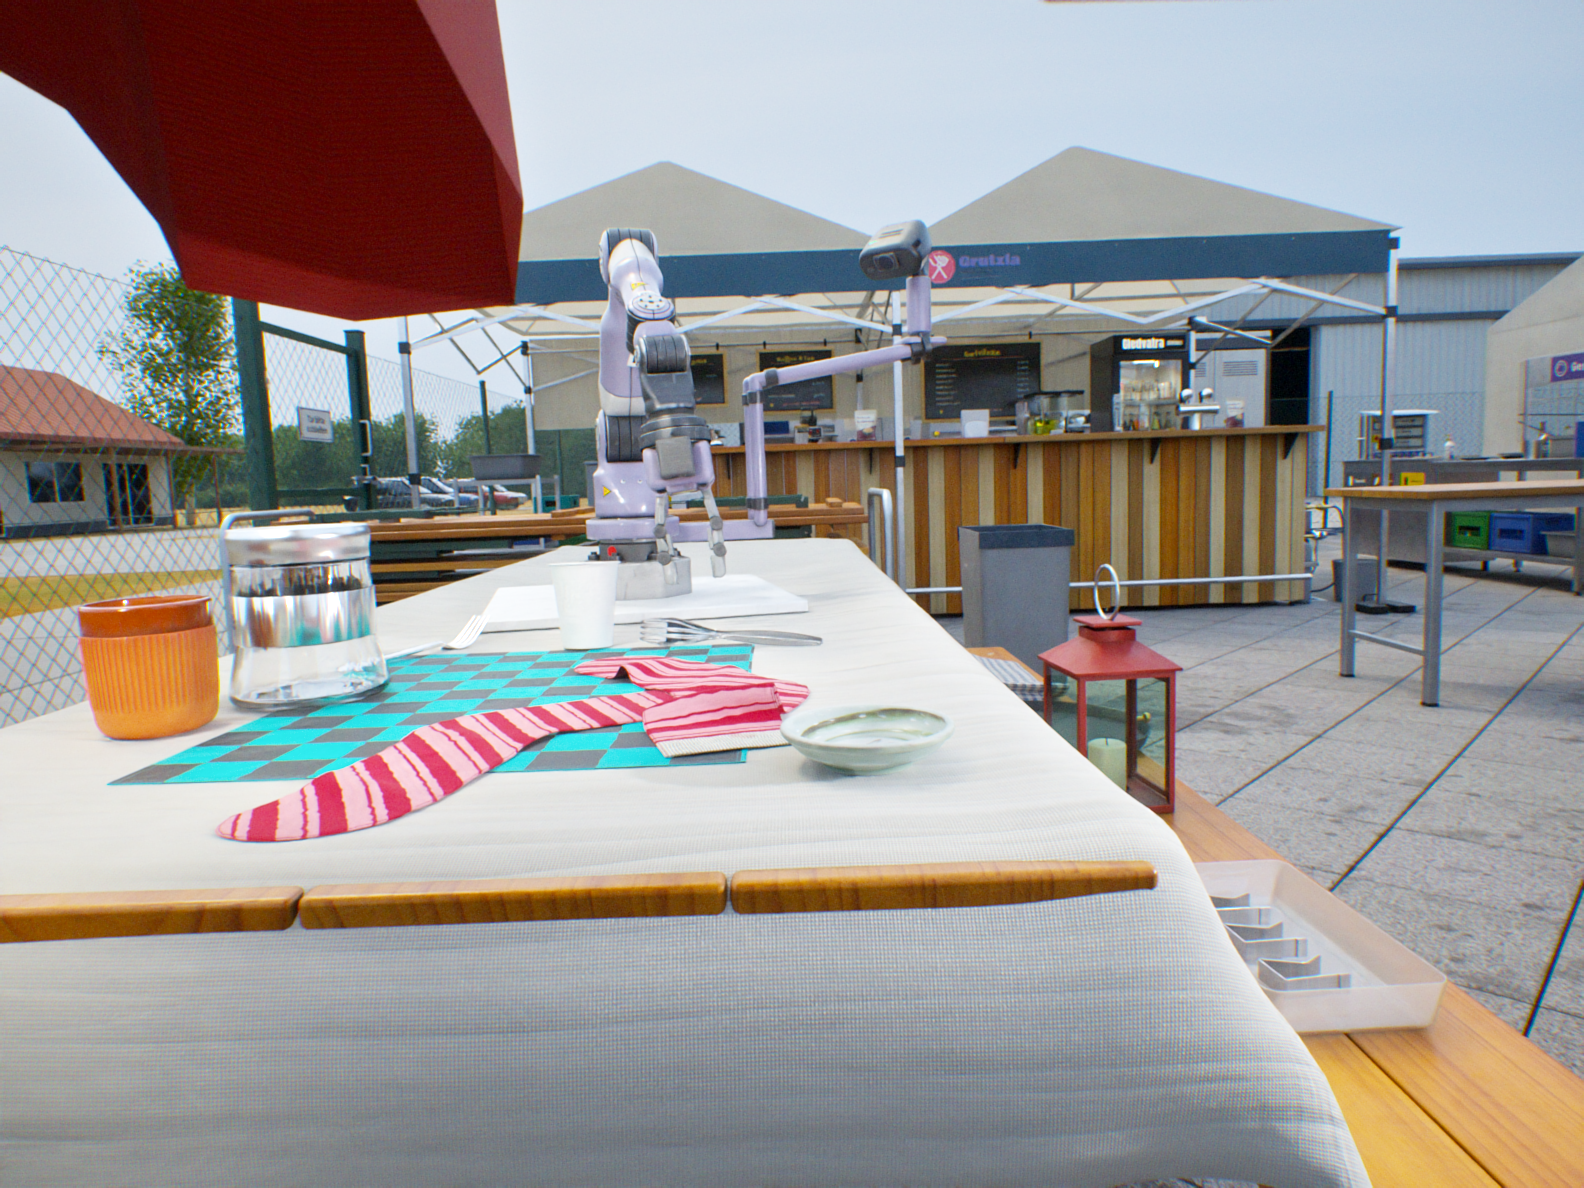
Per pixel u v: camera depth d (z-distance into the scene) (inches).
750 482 55.23
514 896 16.11
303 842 17.99
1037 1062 15.57
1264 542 251.78
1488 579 294.12
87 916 16.11
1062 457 249.39
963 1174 15.75
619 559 50.43
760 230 241.81
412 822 19.18
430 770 22.63
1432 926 79.46
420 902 16.11
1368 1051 30.95
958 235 235.23
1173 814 52.38
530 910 16.12
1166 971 15.67
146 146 9.57
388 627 46.68
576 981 15.79
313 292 10.37
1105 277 231.17
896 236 51.46
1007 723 24.58
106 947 16.08
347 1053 15.62
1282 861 45.74
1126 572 252.59
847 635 39.77
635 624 45.65
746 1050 15.61
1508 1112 27.82
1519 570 309.83
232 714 29.76
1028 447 249.15
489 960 15.89
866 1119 15.64
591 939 16.00
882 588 53.59
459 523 142.87
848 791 20.33
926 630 39.16
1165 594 253.28
